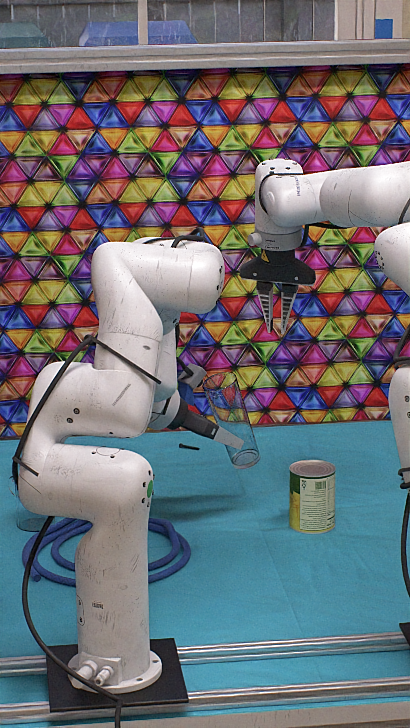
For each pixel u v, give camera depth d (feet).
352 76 10.125
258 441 10.430
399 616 8.032
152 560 8.700
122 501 6.921
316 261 10.432
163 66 9.818
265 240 8.647
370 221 7.605
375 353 10.659
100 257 7.249
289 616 8.046
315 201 8.313
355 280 10.505
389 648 7.679
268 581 8.434
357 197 7.582
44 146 10.023
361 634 7.704
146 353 7.082
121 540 6.994
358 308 10.563
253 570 8.565
